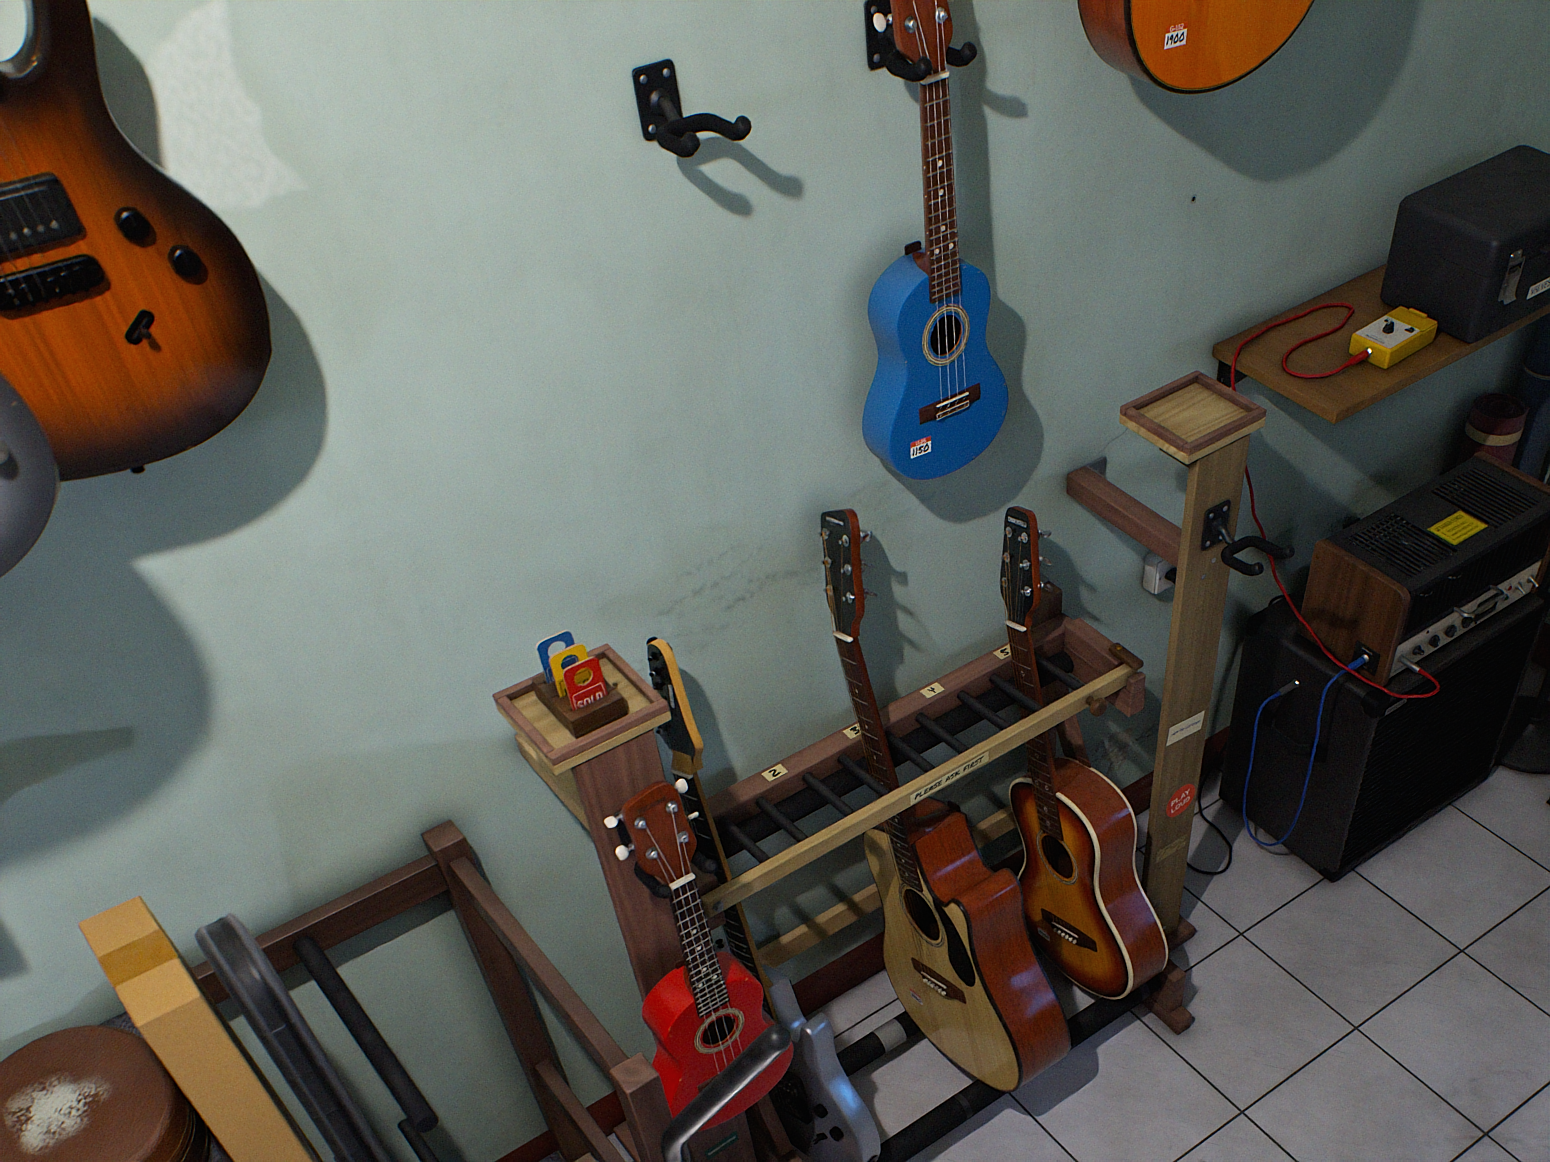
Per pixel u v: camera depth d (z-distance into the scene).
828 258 1.884
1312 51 2.203
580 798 1.759
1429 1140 2.689
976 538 2.367
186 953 1.908
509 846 2.137
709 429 1.923
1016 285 2.106
